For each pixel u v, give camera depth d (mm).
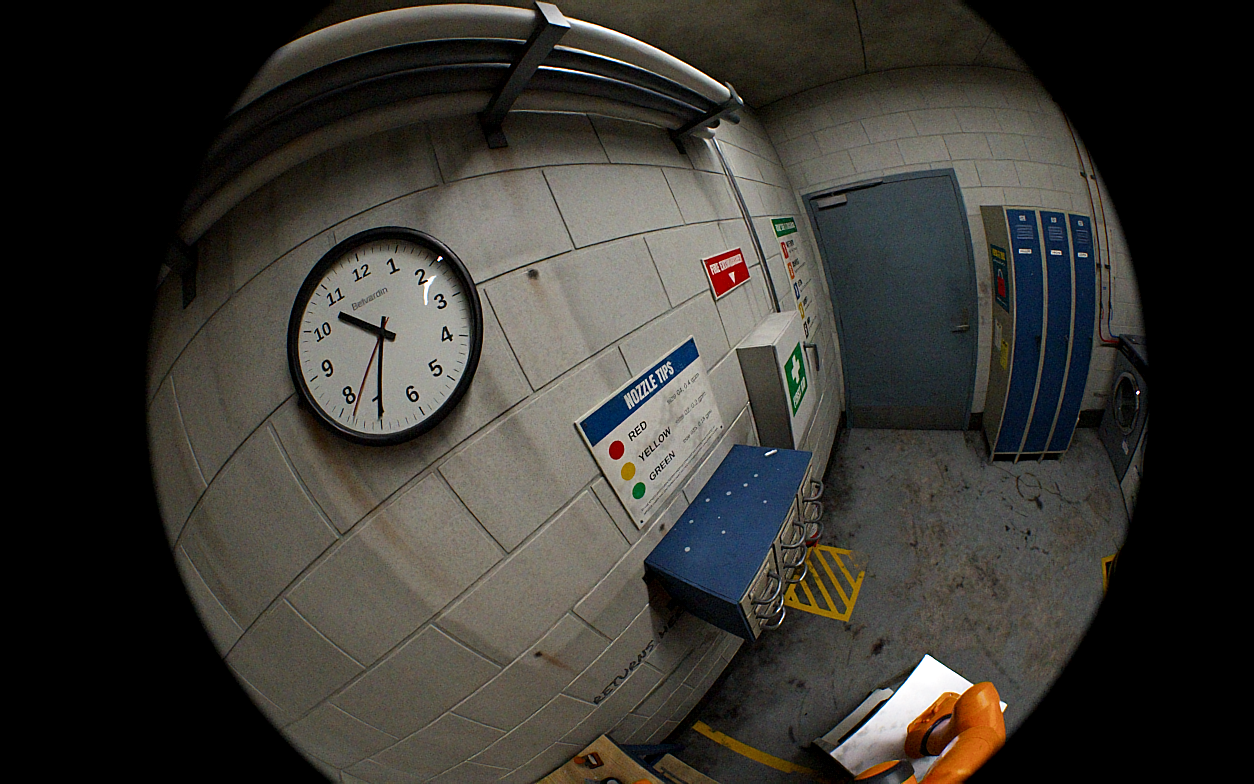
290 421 186
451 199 343
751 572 496
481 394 405
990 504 940
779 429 966
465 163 346
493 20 121
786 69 894
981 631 401
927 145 832
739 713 831
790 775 359
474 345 358
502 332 432
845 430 2461
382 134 219
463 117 317
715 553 577
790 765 419
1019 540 568
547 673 426
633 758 376
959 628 535
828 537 1631
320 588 170
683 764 539
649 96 486
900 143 974
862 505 1692
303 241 175
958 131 566
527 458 455
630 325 616
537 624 434
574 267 519
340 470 242
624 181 600
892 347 1833
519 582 424
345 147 176
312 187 157
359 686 137
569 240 512
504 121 377
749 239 1054
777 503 628
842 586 1266
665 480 674
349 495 247
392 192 269
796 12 366
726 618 532
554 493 487
